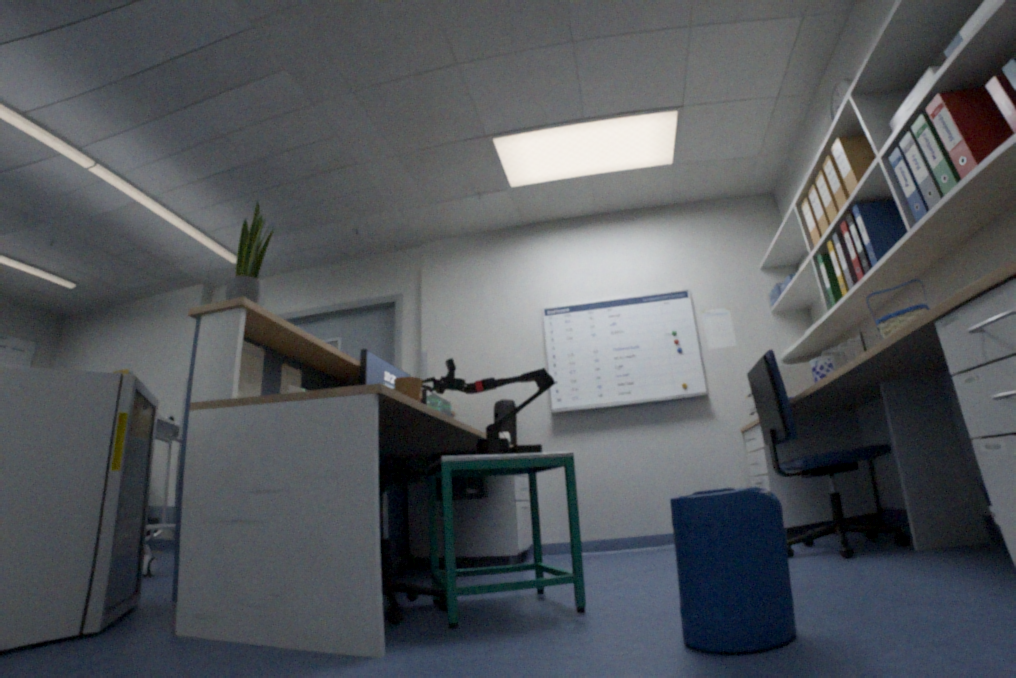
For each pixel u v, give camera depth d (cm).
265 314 167.8
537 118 291.0
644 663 100.0
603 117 291.1
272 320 171.7
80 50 201.9
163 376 431.5
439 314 400.8
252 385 185.0
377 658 114.1
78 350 472.1
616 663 102.3
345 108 267.5
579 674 97.5
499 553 289.7
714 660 95.2
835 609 115.6
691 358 349.1
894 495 238.1
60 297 447.2
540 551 203.1
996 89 120.5
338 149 301.0
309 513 130.7
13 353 438.7
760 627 96.0
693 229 380.7
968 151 127.9
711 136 310.6
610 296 377.1
